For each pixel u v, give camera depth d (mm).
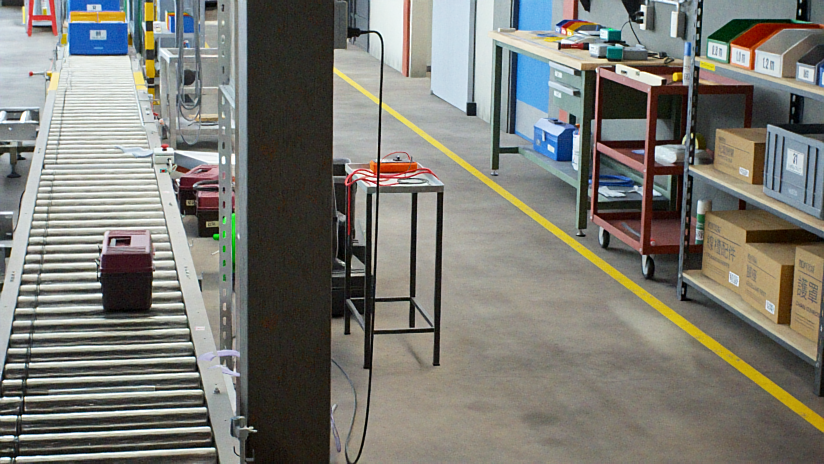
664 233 6999
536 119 10231
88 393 4108
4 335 4598
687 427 4779
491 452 4529
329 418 4052
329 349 4010
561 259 7004
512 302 6234
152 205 6526
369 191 5182
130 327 4756
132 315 4902
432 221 7780
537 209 8137
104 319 4759
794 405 5009
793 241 5920
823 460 4515
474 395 5050
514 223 7771
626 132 8346
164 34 12416
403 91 13056
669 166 6518
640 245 6592
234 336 5655
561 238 7441
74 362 4314
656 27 7862
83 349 4451
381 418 4808
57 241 5861
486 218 7880
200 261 6830
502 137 10607
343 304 5953
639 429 4753
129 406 4034
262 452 4032
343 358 5429
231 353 4474
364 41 16615
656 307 6198
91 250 5740
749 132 6046
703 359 5501
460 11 11848
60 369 4287
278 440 4034
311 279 3961
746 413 4922
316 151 3894
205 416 3929
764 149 5802
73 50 12591
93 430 3874
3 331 4640
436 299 5314
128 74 11274
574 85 7487
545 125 8841
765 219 6077
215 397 4067
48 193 6851
